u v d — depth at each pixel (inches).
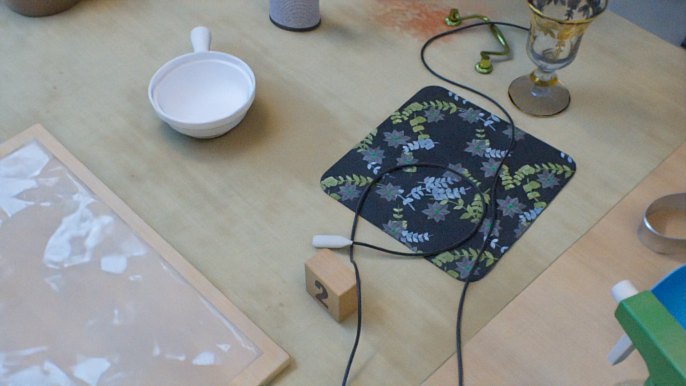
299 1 38.40
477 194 33.01
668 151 34.72
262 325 29.14
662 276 30.59
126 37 39.54
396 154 34.43
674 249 30.96
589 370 28.05
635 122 35.85
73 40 39.39
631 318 20.60
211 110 35.93
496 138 35.06
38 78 37.61
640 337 20.48
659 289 28.67
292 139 35.12
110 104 36.50
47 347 28.03
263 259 31.01
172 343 28.13
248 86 35.13
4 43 39.23
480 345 28.67
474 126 35.53
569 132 35.44
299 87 37.26
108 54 38.72
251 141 35.04
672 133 35.41
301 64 38.29
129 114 36.09
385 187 33.24
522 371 28.02
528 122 35.83
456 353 28.47
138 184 33.44
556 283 30.38
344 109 36.33
